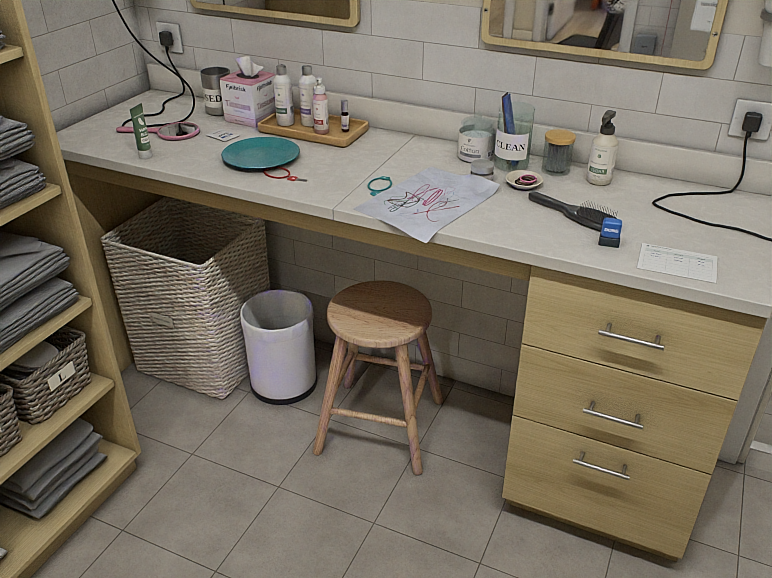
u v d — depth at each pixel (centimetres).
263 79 203.7
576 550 190.1
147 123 209.6
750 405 202.3
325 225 173.4
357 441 222.3
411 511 200.5
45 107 150.6
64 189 160.3
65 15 200.4
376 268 235.4
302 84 198.7
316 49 203.9
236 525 196.6
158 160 188.2
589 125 182.6
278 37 207.1
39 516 184.0
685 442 160.4
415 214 163.8
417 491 206.3
